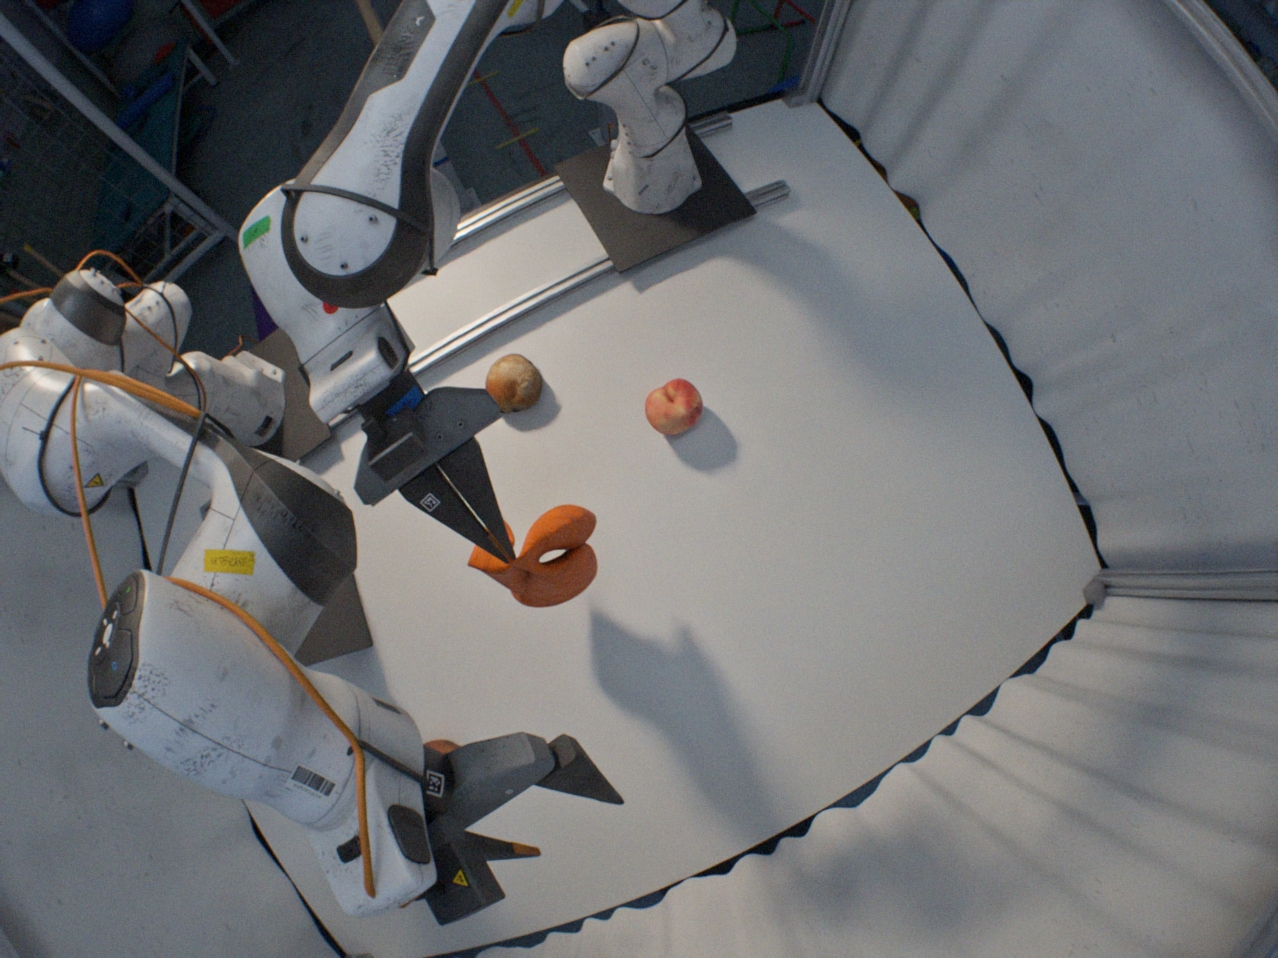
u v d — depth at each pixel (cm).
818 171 98.9
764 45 199.8
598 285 94.8
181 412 24.3
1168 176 40.4
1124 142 44.7
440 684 84.8
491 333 92.4
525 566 54.7
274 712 18.1
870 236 96.7
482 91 195.4
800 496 89.4
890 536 88.4
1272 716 28.6
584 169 94.7
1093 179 53.6
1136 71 35.7
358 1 106.6
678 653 85.8
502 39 201.2
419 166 25.2
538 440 90.8
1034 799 52.1
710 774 82.7
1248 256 34.4
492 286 94.9
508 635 86.1
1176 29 25.4
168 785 63.9
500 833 80.7
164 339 53.8
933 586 87.1
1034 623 85.8
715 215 93.1
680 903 73.2
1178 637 56.8
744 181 98.3
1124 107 41.2
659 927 71.0
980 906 42.5
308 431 87.4
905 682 84.7
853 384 92.2
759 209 97.3
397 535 88.4
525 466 90.1
